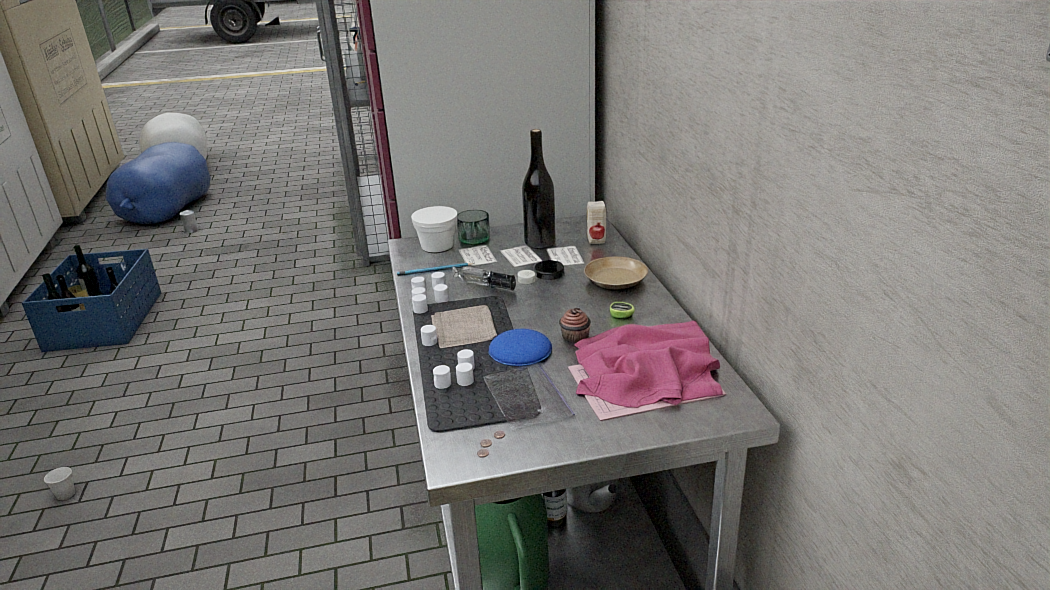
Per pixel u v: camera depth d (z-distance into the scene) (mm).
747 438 1314
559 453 1274
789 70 1196
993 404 883
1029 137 786
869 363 1099
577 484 1331
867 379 1109
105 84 8054
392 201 2113
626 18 1864
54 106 4448
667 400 1376
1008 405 862
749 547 1594
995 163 832
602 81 2114
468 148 2084
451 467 1255
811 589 1362
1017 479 866
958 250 901
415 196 2112
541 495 1772
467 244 2026
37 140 4330
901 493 1071
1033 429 834
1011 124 806
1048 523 834
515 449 1288
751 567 1599
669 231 1780
